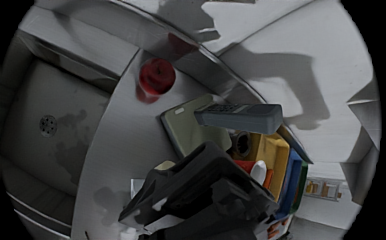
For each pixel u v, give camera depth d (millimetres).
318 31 103
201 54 240
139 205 70
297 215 2533
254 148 384
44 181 256
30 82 247
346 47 87
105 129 229
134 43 258
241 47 209
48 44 167
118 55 247
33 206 143
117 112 243
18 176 172
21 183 164
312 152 564
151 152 270
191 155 70
